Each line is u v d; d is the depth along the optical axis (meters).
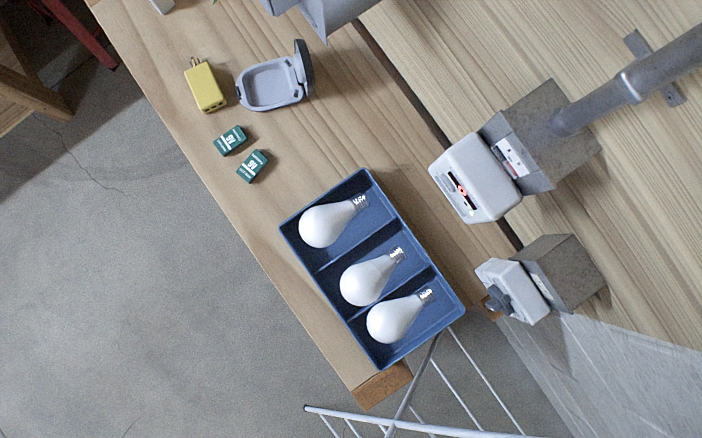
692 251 0.399
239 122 0.898
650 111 0.346
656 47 0.302
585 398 1.209
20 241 1.797
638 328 0.600
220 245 1.789
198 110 0.900
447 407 1.754
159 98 0.902
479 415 1.751
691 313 0.458
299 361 1.767
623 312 0.615
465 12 0.508
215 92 0.870
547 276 0.605
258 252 0.887
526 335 1.406
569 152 0.436
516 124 0.437
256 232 0.889
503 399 1.753
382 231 0.884
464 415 1.752
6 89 1.421
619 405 0.971
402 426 1.062
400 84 0.978
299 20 0.906
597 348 0.883
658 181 0.388
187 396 1.764
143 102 1.816
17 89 1.463
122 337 1.777
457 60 0.605
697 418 0.641
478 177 0.497
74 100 1.820
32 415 1.765
